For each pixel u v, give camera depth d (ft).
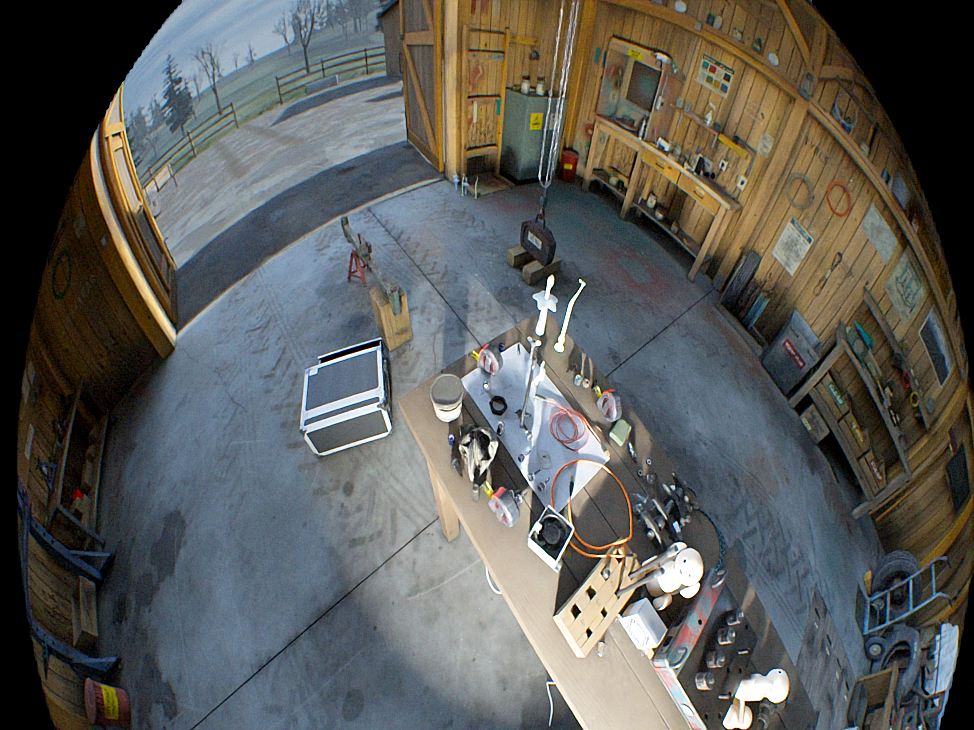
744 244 7.572
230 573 4.084
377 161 11.138
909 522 4.265
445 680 3.980
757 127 5.222
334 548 4.521
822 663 4.197
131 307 4.090
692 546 2.240
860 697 3.653
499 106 8.231
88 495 3.355
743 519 5.451
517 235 8.651
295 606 4.086
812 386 6.354
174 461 4.686
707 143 7.057
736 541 5.228
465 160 9.269
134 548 3.766
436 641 4.176
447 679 3.988
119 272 3.244
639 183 10.225
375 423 5.023
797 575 5.027
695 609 1.742
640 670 1.848
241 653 3.644
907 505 4.318
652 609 1.767
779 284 7.273
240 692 3.413
